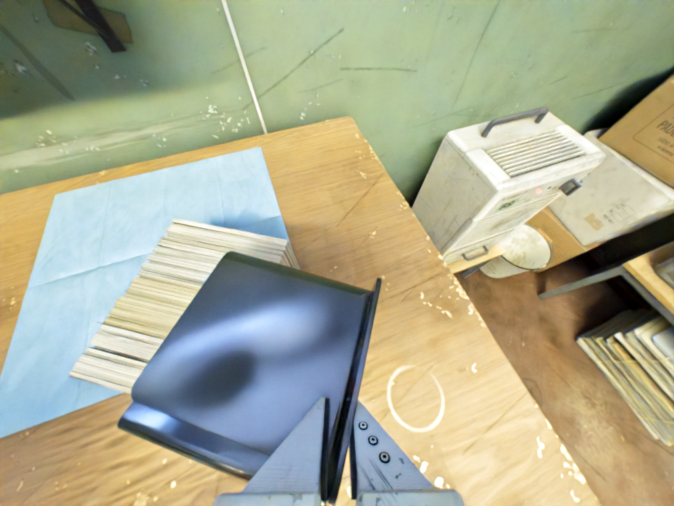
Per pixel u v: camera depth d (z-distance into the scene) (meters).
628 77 0.801
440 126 0.681
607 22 0.577
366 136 0.615
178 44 0.342
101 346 0.193
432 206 0.751
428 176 0.721
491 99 0.661
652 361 0.861
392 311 0.307
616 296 1.235
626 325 1.005
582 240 1.037
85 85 0.343
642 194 0.818
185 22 0.326
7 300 0.312
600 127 1.045
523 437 0.243
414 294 0.318
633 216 0.856
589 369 1.065
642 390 0.931
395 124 0.616
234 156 0.450
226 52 0.370
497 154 0.554
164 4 0.305
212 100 0.419
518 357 1.090
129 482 0.224
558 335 1.138
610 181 0.895
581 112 0.885
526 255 1.217
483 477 0.228
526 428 0.247
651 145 0.782
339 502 0.219
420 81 0.534
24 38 0.287
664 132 0.747
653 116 0.754
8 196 0.401
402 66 0.490
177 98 0.398
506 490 0.223
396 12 0.405
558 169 0.523
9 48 0.289
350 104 0.522
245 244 0.242
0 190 0.418
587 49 0.629
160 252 0.236
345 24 0.394
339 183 0.418
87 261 0.339
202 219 0.376
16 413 0.250
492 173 0.515
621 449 0.925
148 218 0.377
